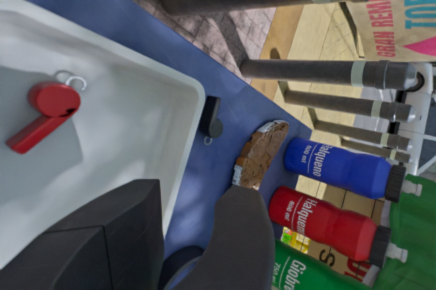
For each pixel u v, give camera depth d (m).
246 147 0.349
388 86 1.010
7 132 0.147
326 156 0.415
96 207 0.096
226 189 0.336
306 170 0.432
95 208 0.095
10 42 0.141
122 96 0.198
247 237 0.090
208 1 0.831
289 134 0.460
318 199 0.426
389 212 0.605
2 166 0.148
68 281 0.071
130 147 0.211
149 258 0.119
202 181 0.295
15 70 0.145
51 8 0.155
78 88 0.172
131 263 0.106
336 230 0.375
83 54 0.168
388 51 2.960
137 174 0.221
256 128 0.368
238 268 0.076
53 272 0.068
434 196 0.573
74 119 0.174
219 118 0.299
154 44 0.215
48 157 0.165
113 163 0.202
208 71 0.271
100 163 0.193
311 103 1.790
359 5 2.358
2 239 0.154
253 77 1.416
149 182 0.123
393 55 3.008
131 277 0.108
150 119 0.222
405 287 0.554
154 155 0.230
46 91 0.144
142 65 0.177
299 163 0.437
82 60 0.171
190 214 0.289
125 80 0.197
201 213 0.304
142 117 0.215
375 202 0.791
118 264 0.098
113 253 0.094
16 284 0.064
